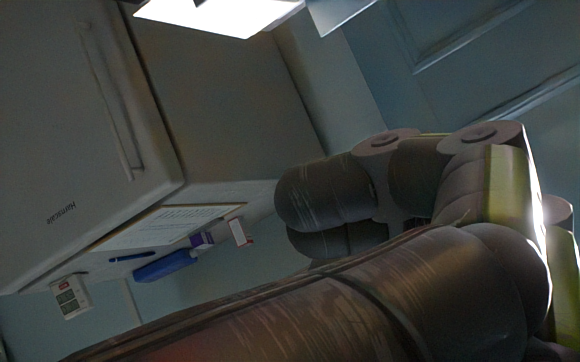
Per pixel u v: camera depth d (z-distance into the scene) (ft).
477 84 5.398
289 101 6.416
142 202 5.000
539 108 5.207
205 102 5.520
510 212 0.329
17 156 5.575
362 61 5.834
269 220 6.862
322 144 6.575
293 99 6.480
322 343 0.264
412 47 5.633
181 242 6.394
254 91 6.077
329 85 6.528
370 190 0.468
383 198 0.469
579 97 5.071
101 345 0.270
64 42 5.304
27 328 8.522
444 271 0.285
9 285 5.667
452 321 0.277
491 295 0.283
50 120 5.389
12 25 5.580
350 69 6.425
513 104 5.253
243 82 6.015
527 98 5.205
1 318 8.748
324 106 6.557
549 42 5.141
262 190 5.846
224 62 5.938
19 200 5.575
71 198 5.299
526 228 0.325
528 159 0.415
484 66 5.370
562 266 0.407
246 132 5.741
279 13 2.286
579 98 5.071
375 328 0.270
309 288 0.282
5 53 5.624
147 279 6.693
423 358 0.271
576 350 0.349
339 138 6.492
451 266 0.286
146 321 7.620
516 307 0.288
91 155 5.192
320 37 6.561
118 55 5.058
